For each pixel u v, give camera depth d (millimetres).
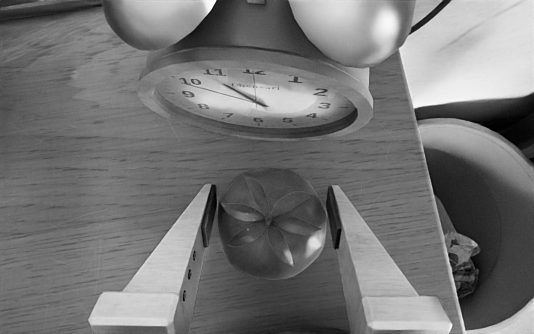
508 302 660
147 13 100
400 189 216
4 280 206
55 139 220
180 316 118
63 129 221
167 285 123
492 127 993
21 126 221
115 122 222
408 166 218
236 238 169
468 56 485
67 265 207
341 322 203
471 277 755
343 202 170
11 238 210
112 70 228
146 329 109
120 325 108
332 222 169
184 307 128
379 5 97
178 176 216
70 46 230
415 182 217
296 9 102
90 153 219
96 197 214
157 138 220
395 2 100
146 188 215
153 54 131
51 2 235
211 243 210
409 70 503
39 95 225
